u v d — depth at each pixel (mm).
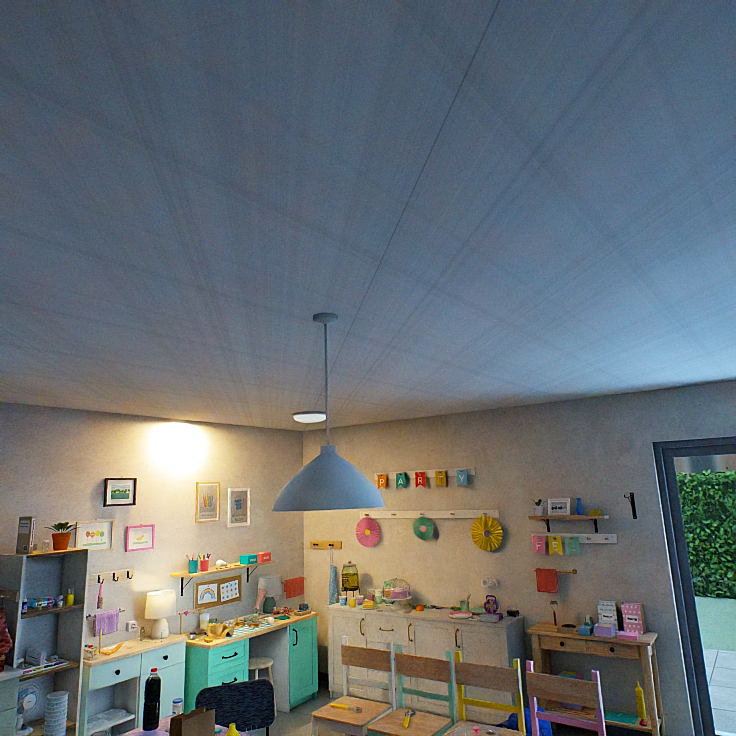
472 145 1179
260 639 5240
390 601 5395
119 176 1243
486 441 5188
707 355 3281
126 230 1493
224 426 5516
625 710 4231
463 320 2412
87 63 919
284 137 1129
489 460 5142
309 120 1080
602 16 865
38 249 1585
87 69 932
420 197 1381
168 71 943
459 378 3690
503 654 4405
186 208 1391
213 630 4588
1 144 1117
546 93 1030
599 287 2067
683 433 4306
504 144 1179
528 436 4975
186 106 1029
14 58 903
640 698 3957
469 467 5224
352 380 3622
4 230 1468
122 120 1060
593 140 1177
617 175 1315
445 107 1058
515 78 989
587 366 3463
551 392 4394
